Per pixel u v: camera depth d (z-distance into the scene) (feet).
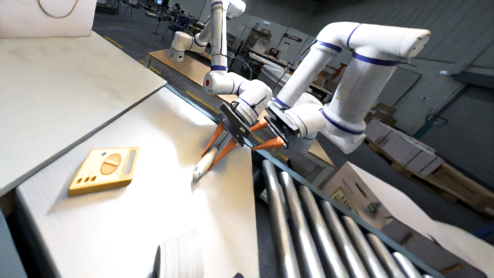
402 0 19.584
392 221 1.827
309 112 1.565
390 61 1.376
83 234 0.674
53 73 1.518
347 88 1.764
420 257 1.766
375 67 1.471
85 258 0.620
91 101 1.379
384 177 5.369
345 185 2.467
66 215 0.705
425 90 13.274
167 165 1.105
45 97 1.234
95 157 0.914
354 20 26.712
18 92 1.183
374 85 1.536
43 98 1.219
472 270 1.612
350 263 1.001
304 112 1.567
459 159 9.968
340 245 1.091
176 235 0.785
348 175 2.491
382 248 1.159
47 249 0.607
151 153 1.142
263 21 19.573
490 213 5.193
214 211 0.951
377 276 0.988
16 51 1.606
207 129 1.635
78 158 0.931
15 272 0.551
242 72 10.973
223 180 1.166
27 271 0.685
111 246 0.673
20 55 1.573
